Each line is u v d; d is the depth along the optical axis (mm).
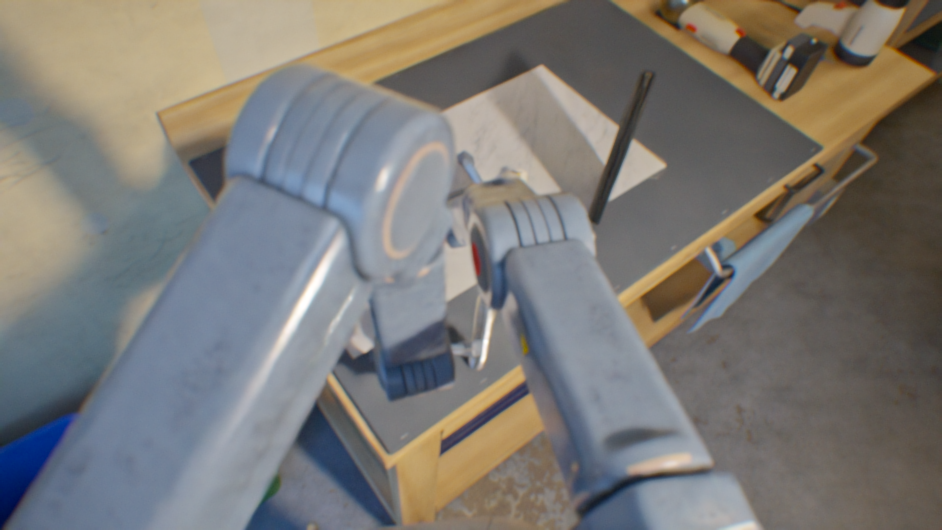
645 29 1417
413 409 861
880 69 1398
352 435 1488
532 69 1310
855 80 1369
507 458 1681
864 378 1883
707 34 1372
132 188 1113
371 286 332
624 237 1060
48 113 929
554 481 1653
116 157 1051
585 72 1314
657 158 1176
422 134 294
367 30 1199
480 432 1494
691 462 348
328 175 285
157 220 1199
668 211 1100
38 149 958
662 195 1121
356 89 306
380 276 321
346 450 1670
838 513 1646
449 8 1266
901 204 2315
